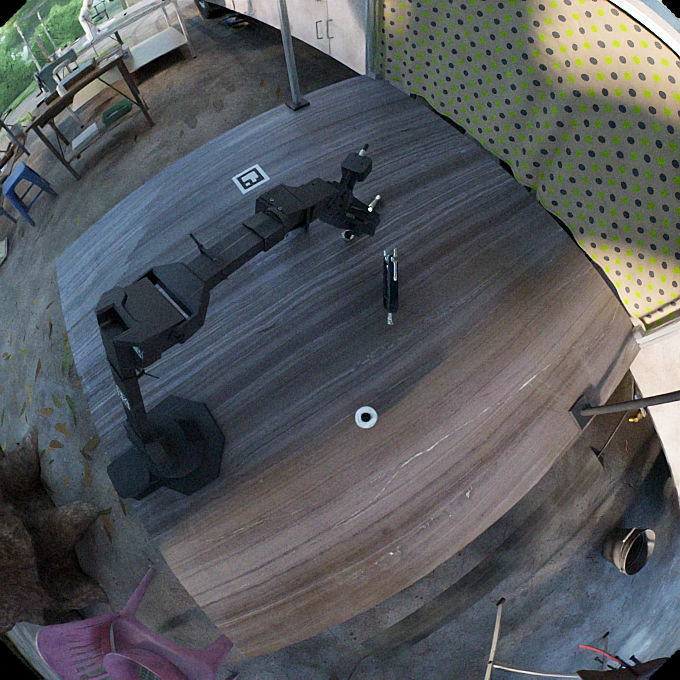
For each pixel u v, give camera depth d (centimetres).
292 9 129.7
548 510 114.7
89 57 303.2
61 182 186.4
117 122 172.4
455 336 66.3
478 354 65.1
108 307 29.1
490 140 77.9
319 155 81.3
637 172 43.7
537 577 105.5
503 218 74.4
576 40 33.8
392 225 74.0
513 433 60.2
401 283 69.9
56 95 115.6
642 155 40.1
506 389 62.8
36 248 167.4
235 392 64.4
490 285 69.3
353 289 69.8
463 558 112.2
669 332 52.1
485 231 73.3
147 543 115.3
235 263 38.5
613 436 122.2
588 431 124.2
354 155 53.8
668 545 96.3
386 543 55.2
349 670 95.6
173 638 98.7
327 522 56.8
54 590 78.0
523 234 73.0
